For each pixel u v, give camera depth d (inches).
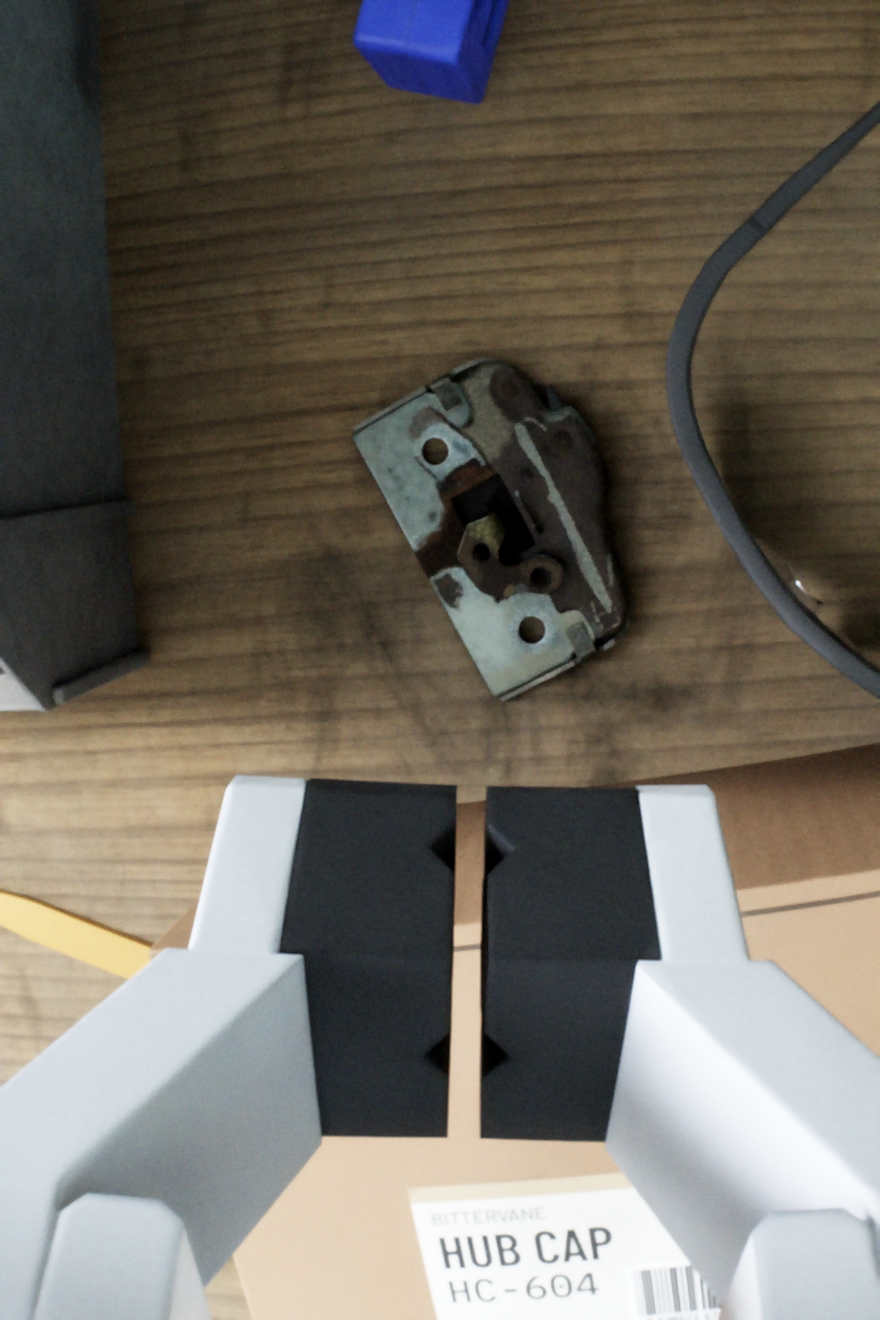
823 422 14.40
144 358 15.59
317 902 2.80
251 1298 12.75
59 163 13.99
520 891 2.84
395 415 14.99
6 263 12.81
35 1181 2.09
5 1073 17.82
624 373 14.69
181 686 16.25
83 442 14.75
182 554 15.94
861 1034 11.13
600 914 2.78
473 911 11.84
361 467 15.39
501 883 2.86
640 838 2.99
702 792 3.14
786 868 11.37
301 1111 2.89
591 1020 2.79
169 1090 2.33
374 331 15.08
